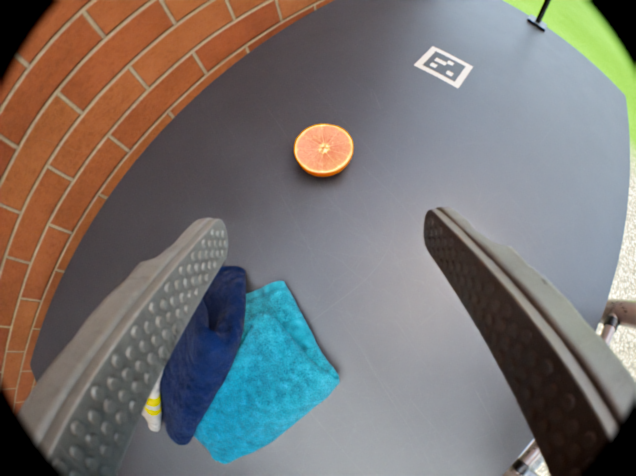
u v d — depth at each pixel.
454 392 0.250
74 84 0.252
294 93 0.380
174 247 0.073
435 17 0.415
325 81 0.380
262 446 0.243
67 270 0.355
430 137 0.335
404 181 0.322
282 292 0.287
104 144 0.381
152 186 0.368
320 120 0.359
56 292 0.347
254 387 0.245
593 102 0.325
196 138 0.380
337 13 0.439
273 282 0.291
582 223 0.274
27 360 0.377
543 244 0.278
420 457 0.231
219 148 0.368
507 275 0.051
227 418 0.235
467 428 0.233
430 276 0.289
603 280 0.246
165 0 0.275
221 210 0.340
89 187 0.403
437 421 0.242
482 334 0.055
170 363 0.239
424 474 0.222
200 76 0.465
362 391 0.264
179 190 0.358
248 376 0.251
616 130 0.302
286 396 0.238
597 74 0.347
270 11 0.456
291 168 0.344
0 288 0.261
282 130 0.362
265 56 0.416
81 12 0.174
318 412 0.262
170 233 0.341
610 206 0.271
